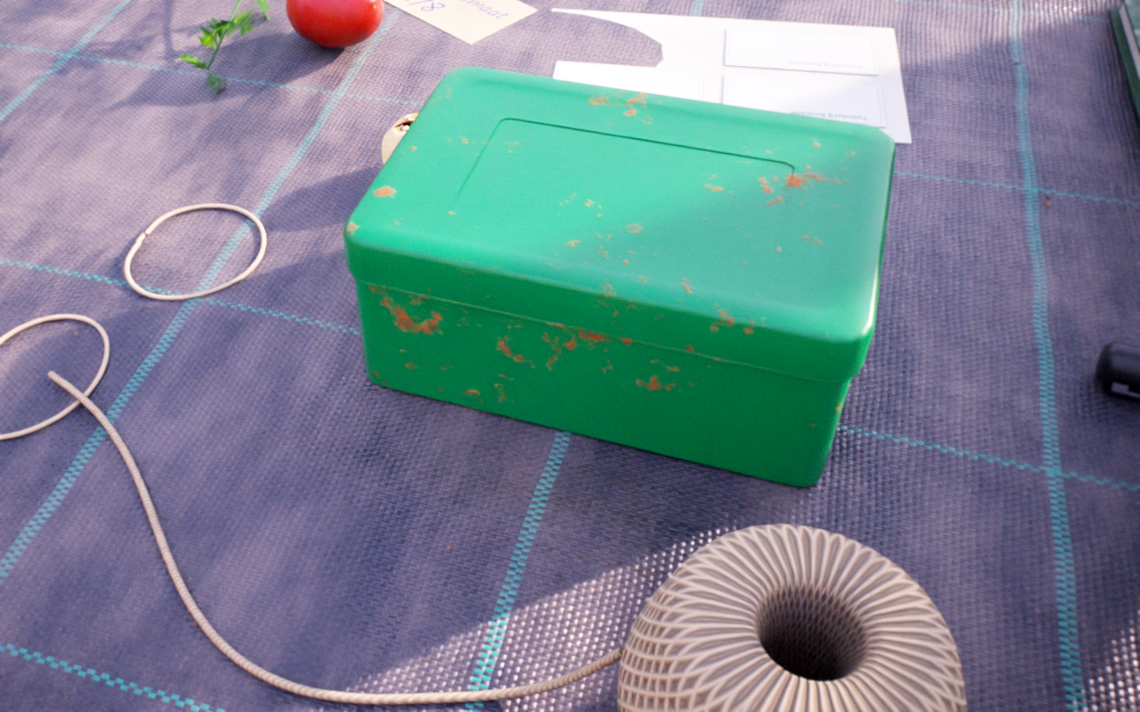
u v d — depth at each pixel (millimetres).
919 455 363
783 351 317
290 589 339
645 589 332
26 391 406
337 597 336
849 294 320
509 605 331
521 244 346
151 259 458
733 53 548
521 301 341
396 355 382
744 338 319
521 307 342
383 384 395
